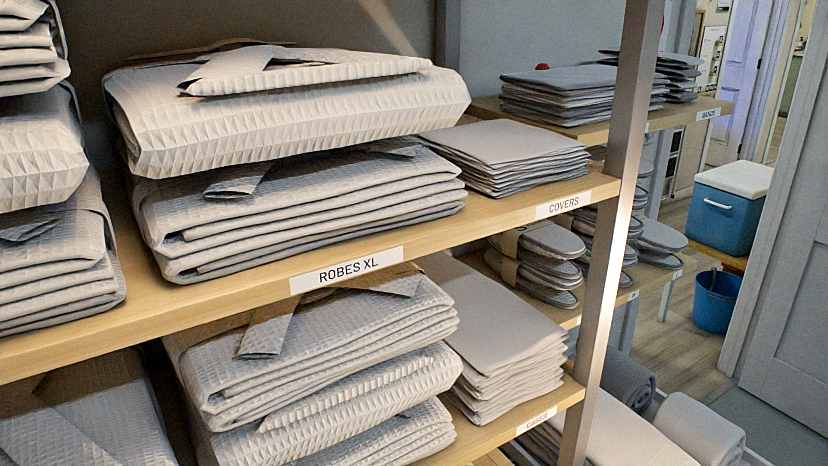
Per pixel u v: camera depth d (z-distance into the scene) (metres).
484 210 0.593
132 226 0.564
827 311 2.089
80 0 0.652
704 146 4.515
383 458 0.659
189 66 0.590
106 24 0.677
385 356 0.611
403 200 0.531
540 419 0.784
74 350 0.391
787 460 2.095
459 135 0.717
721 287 2.989
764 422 2.286
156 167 0.403
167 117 0.396
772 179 2.195
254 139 0.434
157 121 0.393
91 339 0.395
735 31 4.890
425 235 0.538
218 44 0.625
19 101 0.419
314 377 0.560
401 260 0.530
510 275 1.041
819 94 1.964
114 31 0.685
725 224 2.570
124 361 0.661
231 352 0.541
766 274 2.302
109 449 0.525
